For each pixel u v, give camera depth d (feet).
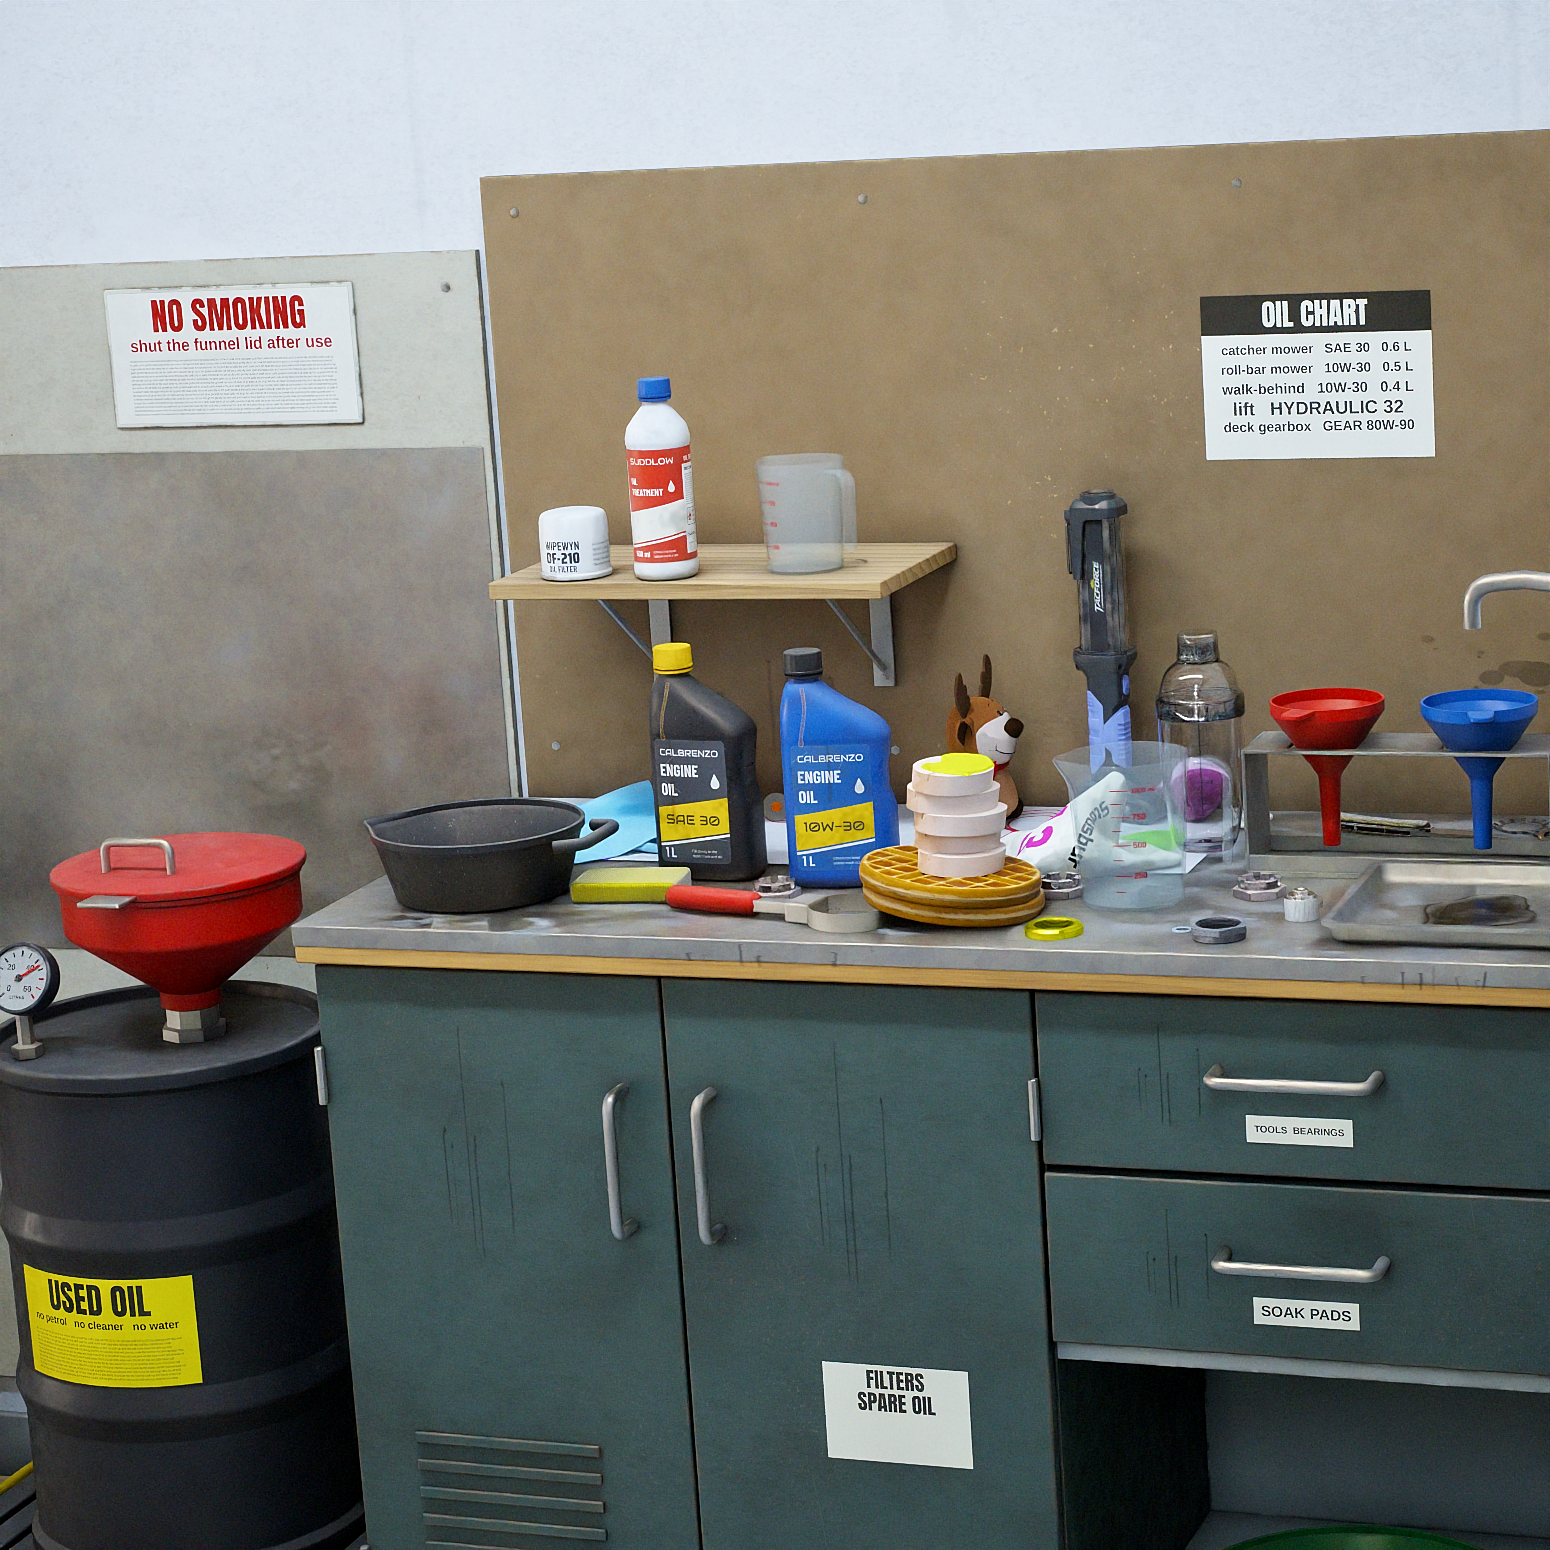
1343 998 11.700
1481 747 12.400
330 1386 14.208
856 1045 12.357
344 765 14.943
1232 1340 12.119
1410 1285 11.874
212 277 14.697
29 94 14.849
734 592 13.297
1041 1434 12.422
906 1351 12.528
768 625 14.172
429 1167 13.008
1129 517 13.602
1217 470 13.454
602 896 12.930
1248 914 12.259
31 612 15.290
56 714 15.350
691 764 13.076
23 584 15.275
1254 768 12.772
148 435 14.940
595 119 14.056
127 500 15.029
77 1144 13.741
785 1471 12.779
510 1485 13.164
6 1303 16.053
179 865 13.936
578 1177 12.815
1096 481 13.616
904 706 14.052
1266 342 13.294
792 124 13.797
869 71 13.655
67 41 14.743
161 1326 13.837
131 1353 13.864
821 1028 12.387
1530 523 13.111
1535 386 13.006
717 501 14.138
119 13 14.640
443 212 14.346
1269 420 13.349
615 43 13.967
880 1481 12.663
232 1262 13.859
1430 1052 11.692
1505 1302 11.778
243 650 14.990
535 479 14.375
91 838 15.417
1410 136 12.975
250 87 14.514
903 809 14.011
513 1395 13.084
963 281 13.630
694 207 13.925
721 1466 12.860
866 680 14.083
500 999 12.775
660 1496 12.967
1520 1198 11.695
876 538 13.951
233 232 14.669
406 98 14.301
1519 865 12.351
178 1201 13.756
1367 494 13.286
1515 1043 11.593
